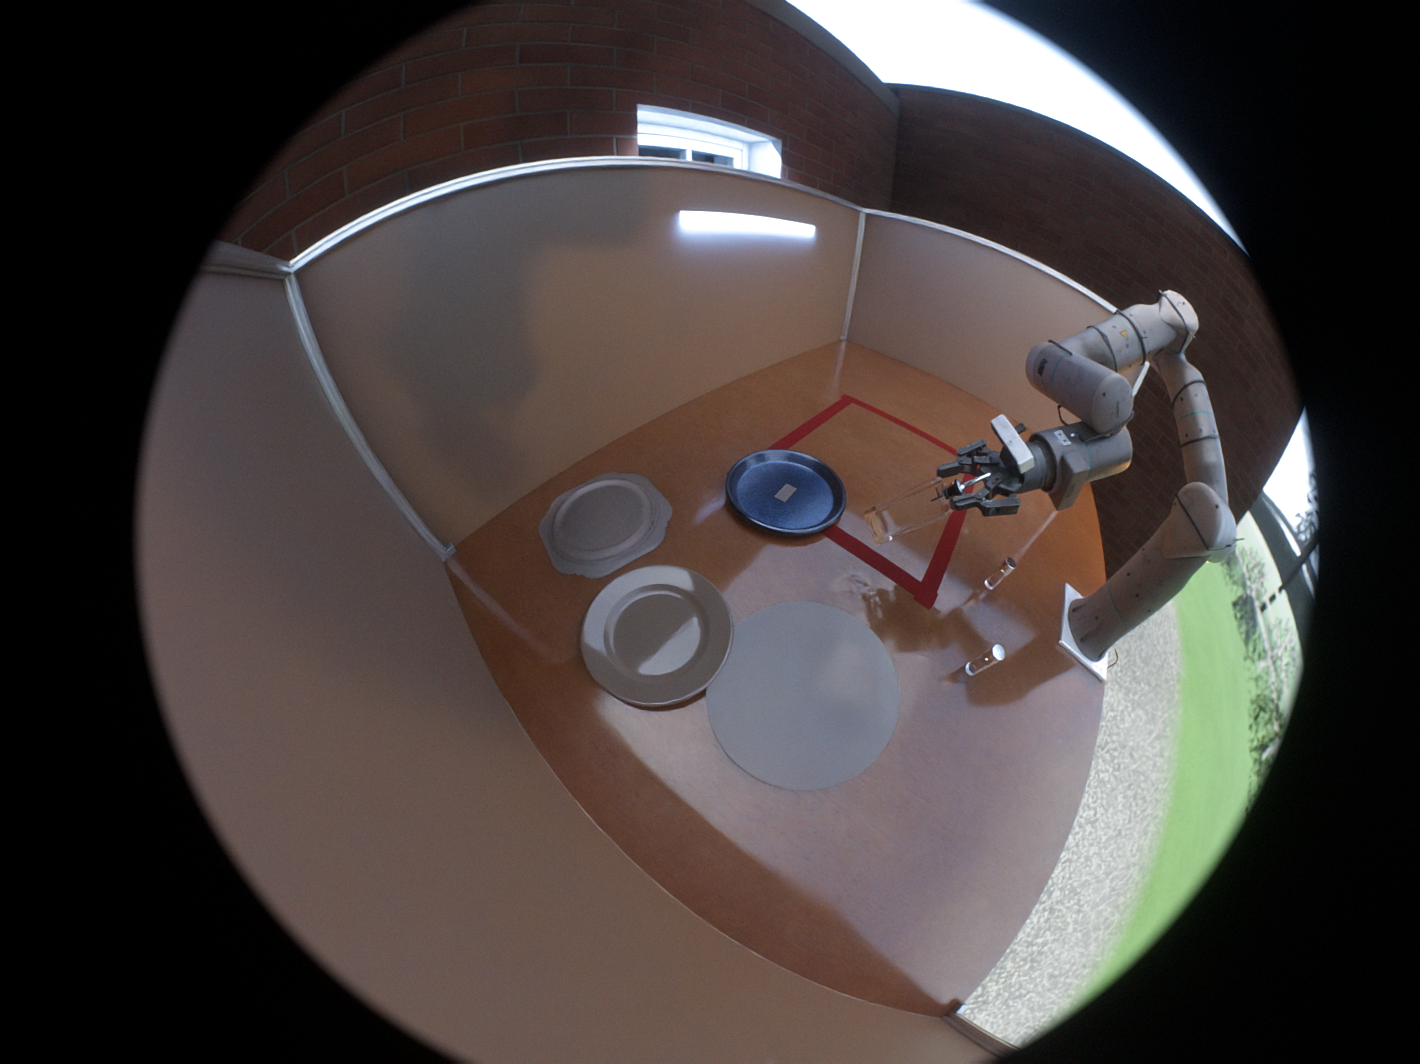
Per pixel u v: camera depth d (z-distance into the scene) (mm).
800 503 663
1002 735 354
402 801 94
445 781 150
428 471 465
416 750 145
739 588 542
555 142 299
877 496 684
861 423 874
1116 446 261
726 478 678
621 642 470
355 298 197
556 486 698
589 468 735
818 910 231
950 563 570
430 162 164
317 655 98
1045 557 575
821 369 1113
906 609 512
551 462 692
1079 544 600
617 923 143
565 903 130
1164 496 832
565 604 515
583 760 362
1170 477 755
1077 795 240
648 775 357
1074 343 291
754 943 202
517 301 427
